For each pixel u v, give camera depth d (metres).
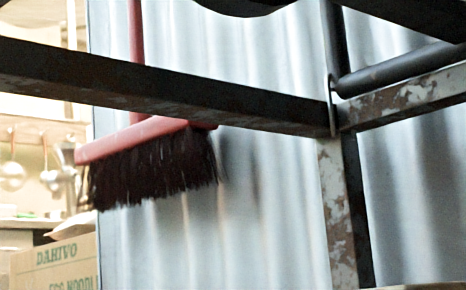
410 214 0.839
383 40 0.889
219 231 1.056
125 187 1.067
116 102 0.629
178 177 0.981
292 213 0.963
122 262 1.208
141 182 1.026
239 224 1.017
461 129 0.804
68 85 0.576
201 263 1.060
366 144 0.876
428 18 0.625
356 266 0.773
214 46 1.079
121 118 1.224
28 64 0.554
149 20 1.201
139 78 0.625
